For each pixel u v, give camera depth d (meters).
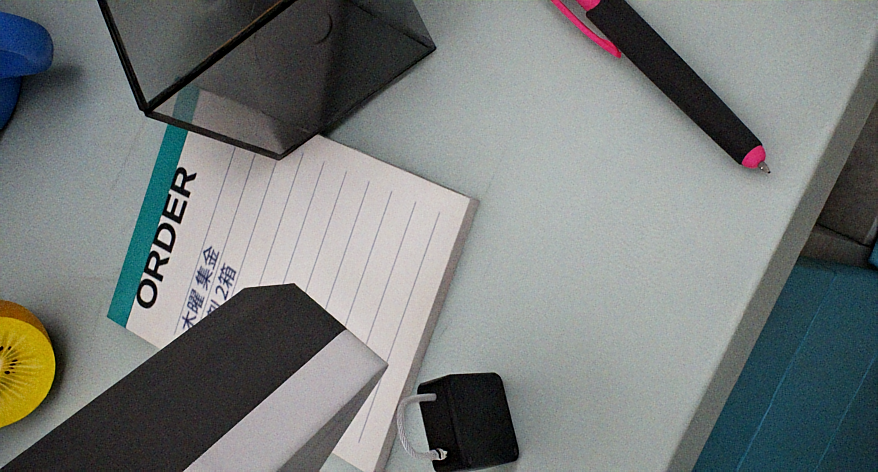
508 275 0.421
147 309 0.502
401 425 0.370
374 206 0.444
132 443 0.056
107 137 0.533
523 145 0.421
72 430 0.057
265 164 0.474
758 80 0.378
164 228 0.500
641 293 0.394
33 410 0.546
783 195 0.372
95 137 0.537
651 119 0.396
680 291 0.387
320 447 0.068
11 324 0.510
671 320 0.388
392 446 0.441
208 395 0.060
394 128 0.451
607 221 0.402
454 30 0.440
